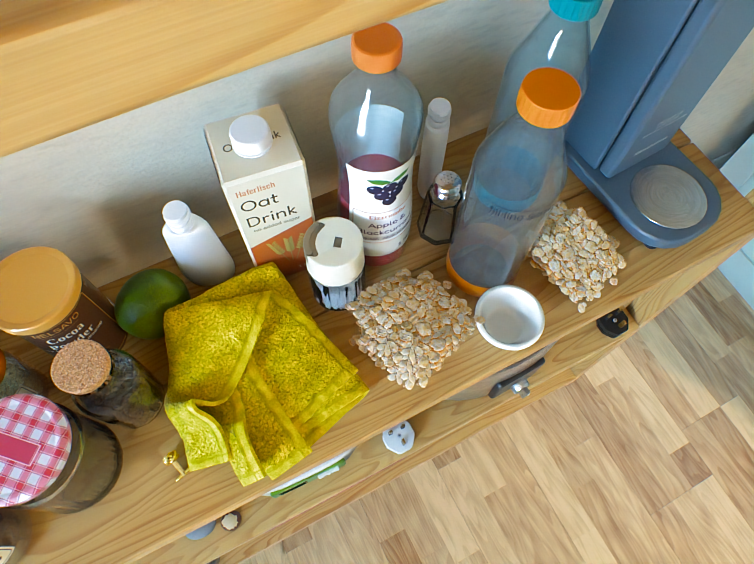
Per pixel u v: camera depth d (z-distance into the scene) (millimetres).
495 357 582
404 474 1289
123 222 586
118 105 99
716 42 493
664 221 630
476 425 1242
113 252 618
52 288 472
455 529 1239
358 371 573
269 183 462
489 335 553
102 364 445
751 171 1285
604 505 1266
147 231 617
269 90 530
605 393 1381
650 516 1257
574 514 1257
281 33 103
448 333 540
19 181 479
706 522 1253
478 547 1224
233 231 643
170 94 103
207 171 583
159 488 520
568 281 602
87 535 500
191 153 550
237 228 694
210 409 532
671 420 1354
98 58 90
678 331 1457
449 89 664
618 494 1277
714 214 638
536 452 1316
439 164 609
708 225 632
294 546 1218
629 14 512
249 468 498
